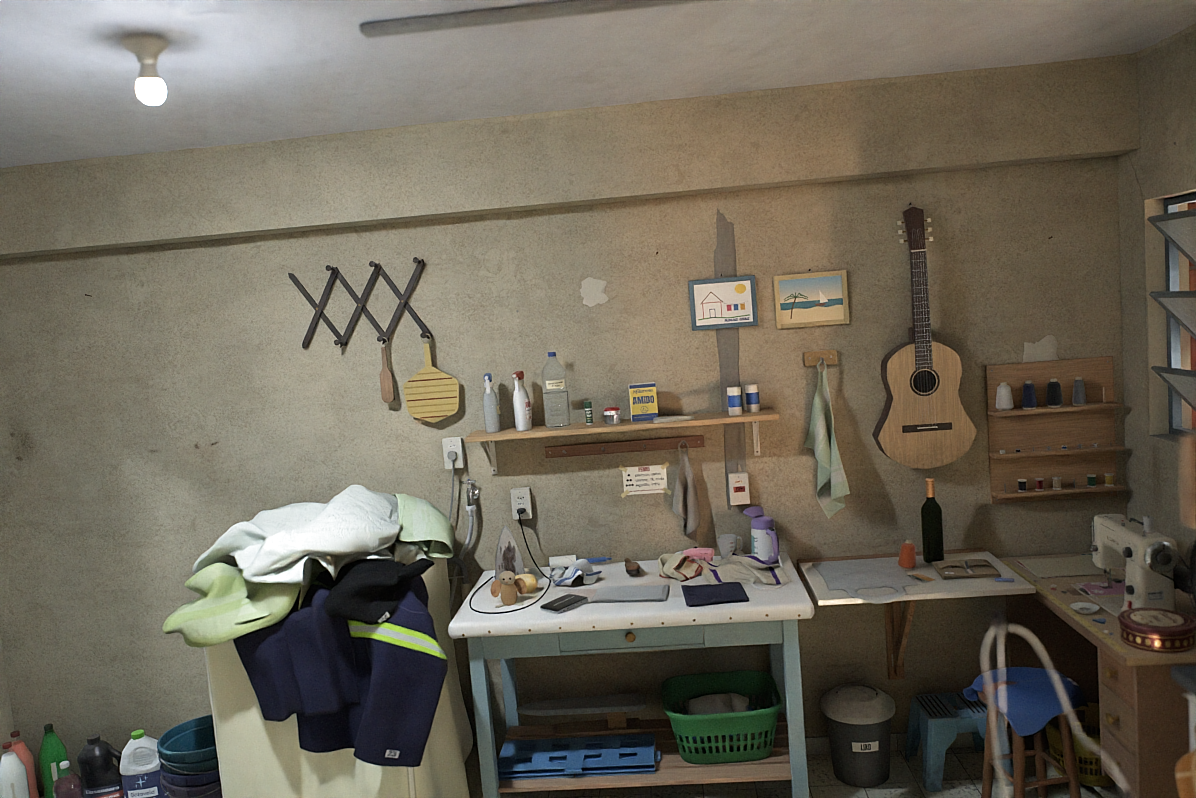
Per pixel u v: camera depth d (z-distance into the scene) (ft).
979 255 11.258
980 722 10.925
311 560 9.738
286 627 9.440
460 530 12.059
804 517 11.736
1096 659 11.522
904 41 8.992
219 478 12.199
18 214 11.448
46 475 12.359
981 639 11.749
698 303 11.505
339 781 9.833
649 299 11.575
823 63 9.597
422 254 11.709
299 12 6.765
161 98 7.105
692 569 10.984
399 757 9.435
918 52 9.503
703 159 10.834
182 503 12.270
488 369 11.805
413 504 11.218
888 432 11.240
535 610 10.218
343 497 10.322
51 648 12.616
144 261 11.965
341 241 11.757
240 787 9.765
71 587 12.502
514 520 11.992
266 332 11.953
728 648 11.983
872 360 11.473
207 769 10.574
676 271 11.519
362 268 11.777
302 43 7.494
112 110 9.134
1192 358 11.228
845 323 11.387
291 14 6.796
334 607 9.282
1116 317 11.226
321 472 12.096
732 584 10.377
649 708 12.144
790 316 11.447
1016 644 11.569
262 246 11.838
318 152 11.126
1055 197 11.128
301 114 9.952
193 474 12.219
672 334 11.604
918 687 11.869
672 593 10.409
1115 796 10.518
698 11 7.565
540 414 11.821
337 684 9.564
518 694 12.238
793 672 9.941
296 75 8.392
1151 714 8.380
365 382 11.933
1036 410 11.149
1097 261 11.174
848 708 11.063
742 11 7.653
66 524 12.415
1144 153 10.412
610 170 10.914
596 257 11.563
